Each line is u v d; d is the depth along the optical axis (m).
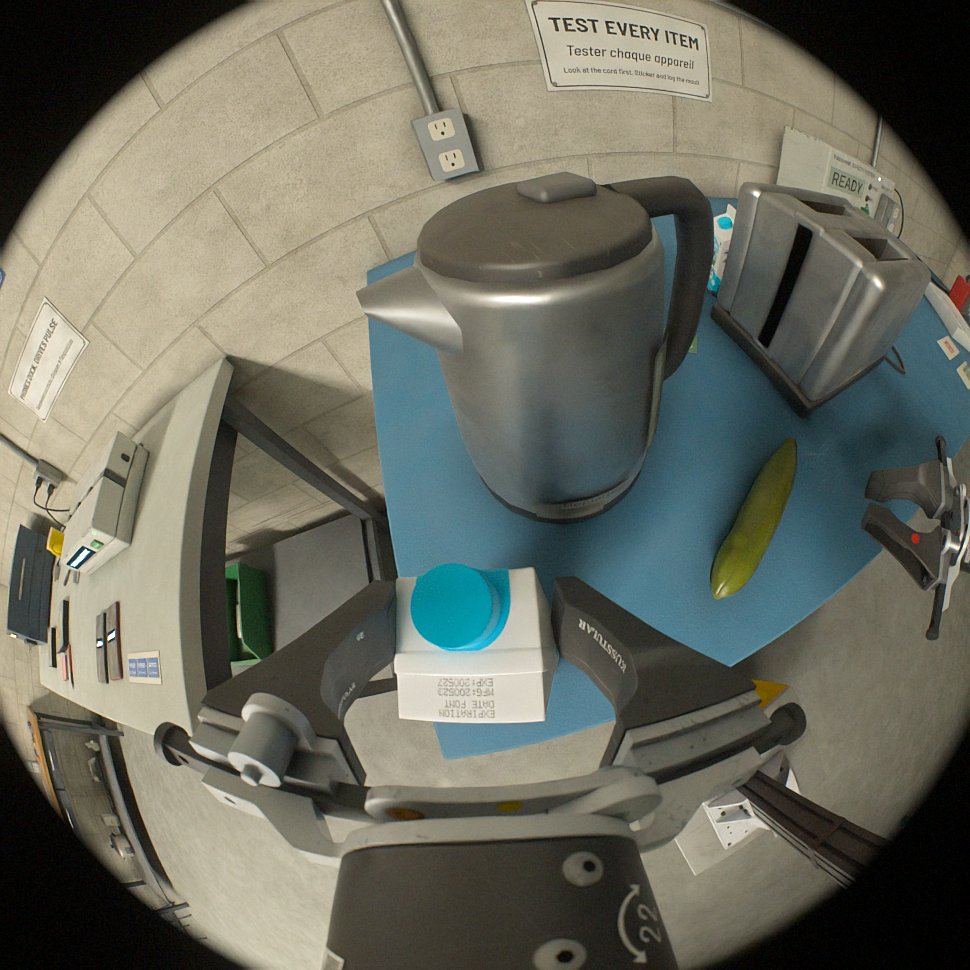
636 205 0.107
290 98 0.208
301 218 0.402
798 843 0.139
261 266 0.445
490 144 0.374
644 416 0.180
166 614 0.325
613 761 0.066
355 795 0.051
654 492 0.263
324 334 0.626
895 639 0.603
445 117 0.293
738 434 0.264
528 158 0.407
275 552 1.190
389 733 0.995
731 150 0.357
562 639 0.122
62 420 0.409
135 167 0.153
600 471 0.199
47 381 0.306
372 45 0.169
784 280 0.187
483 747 0.211
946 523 0.087
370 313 0.122
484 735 0.215
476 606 0.112
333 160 0.333
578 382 0.138
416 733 0.982
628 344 0.128
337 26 0.117
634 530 0.255
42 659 0.426
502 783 0.856
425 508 0.302
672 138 0.360
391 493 0.316
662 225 0.427
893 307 0.115
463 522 0.289
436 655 0.121
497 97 0.295
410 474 0.320
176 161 0.198
